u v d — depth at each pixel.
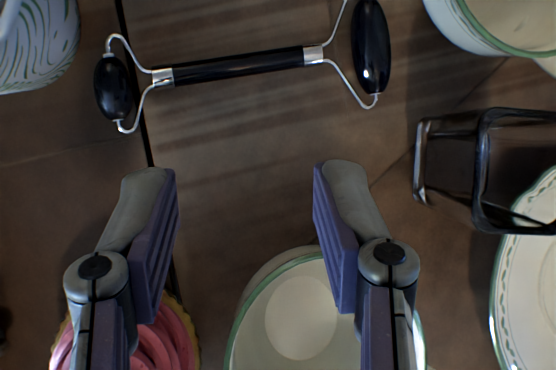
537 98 0.263
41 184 0.231
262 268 0.211
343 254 0.097
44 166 0.231
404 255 0.091
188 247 0.243
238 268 0.248
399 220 0.258
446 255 0.263
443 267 0.263
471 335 0.269
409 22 0.250
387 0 0.247
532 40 0.222
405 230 0.259
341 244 0.098
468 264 0.265
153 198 0.113
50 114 0.229
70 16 0.199
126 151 0.235
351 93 0.249
